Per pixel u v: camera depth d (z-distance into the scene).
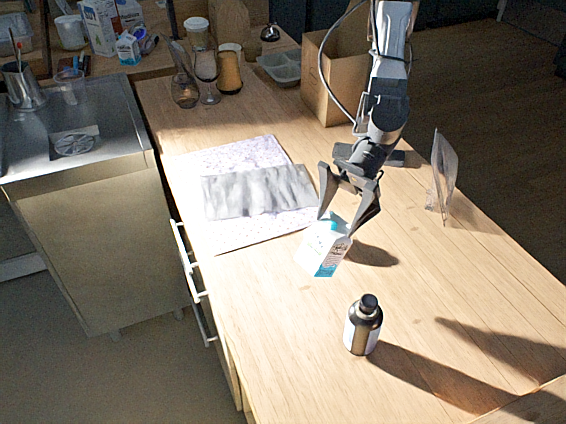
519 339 0.809
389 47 0.819
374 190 0.712
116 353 1.734
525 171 2.571
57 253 1.333
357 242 0.987
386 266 0.936
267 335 0.816
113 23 1.771
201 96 1.472
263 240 0.990
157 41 1.761
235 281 0.908
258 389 0.742
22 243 1.844
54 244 1.308
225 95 1.476
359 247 0.976
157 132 1.314
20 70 1.316
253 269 0.931
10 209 1.720
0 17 1.622
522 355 0.786
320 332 0.821
